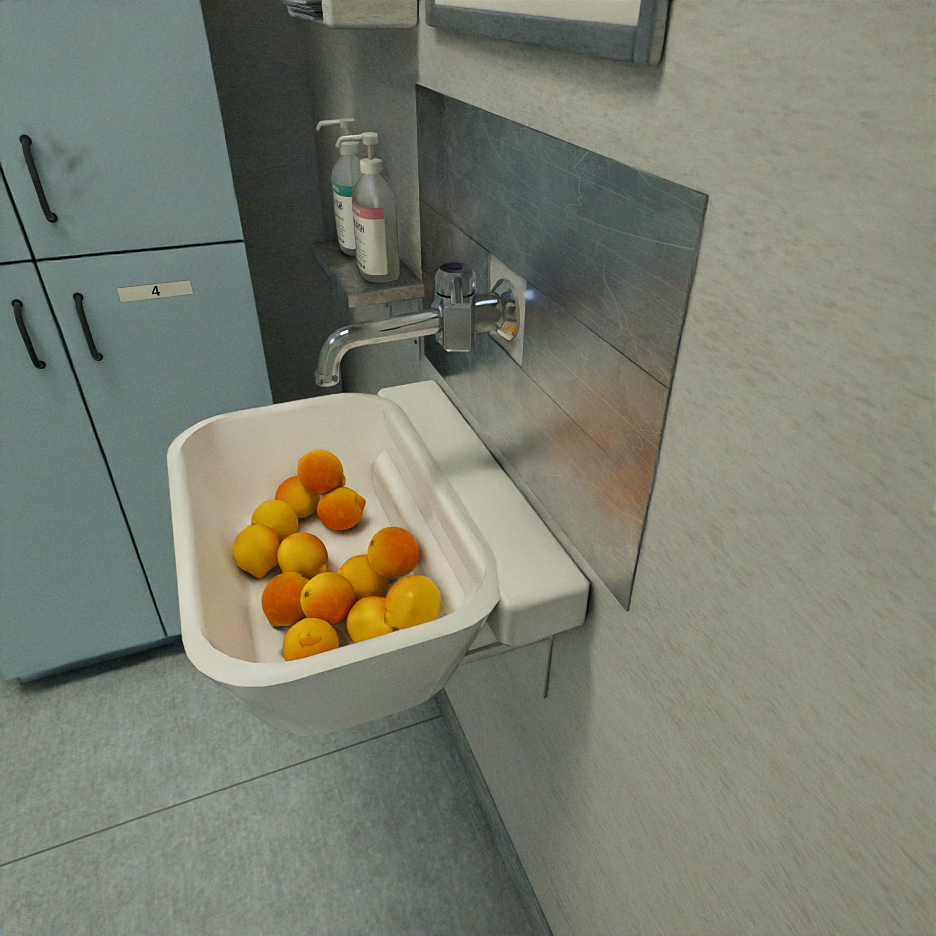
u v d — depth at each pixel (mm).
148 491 1444
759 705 520
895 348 358
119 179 1136
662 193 497
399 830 1375
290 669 631
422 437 948
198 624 674
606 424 635
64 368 1258
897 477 372
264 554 898
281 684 629
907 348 352
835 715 451
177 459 903
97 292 1212
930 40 314
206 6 1409
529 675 985
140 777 1466
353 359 1721
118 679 1667
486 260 815
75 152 1097
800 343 413
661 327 529
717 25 424
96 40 1036
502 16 643
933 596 368
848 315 380
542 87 626
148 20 1045
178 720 1576
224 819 1393
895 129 336
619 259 563
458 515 813
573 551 764
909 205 337
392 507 956
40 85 1040
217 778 1463
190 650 653
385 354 1395
